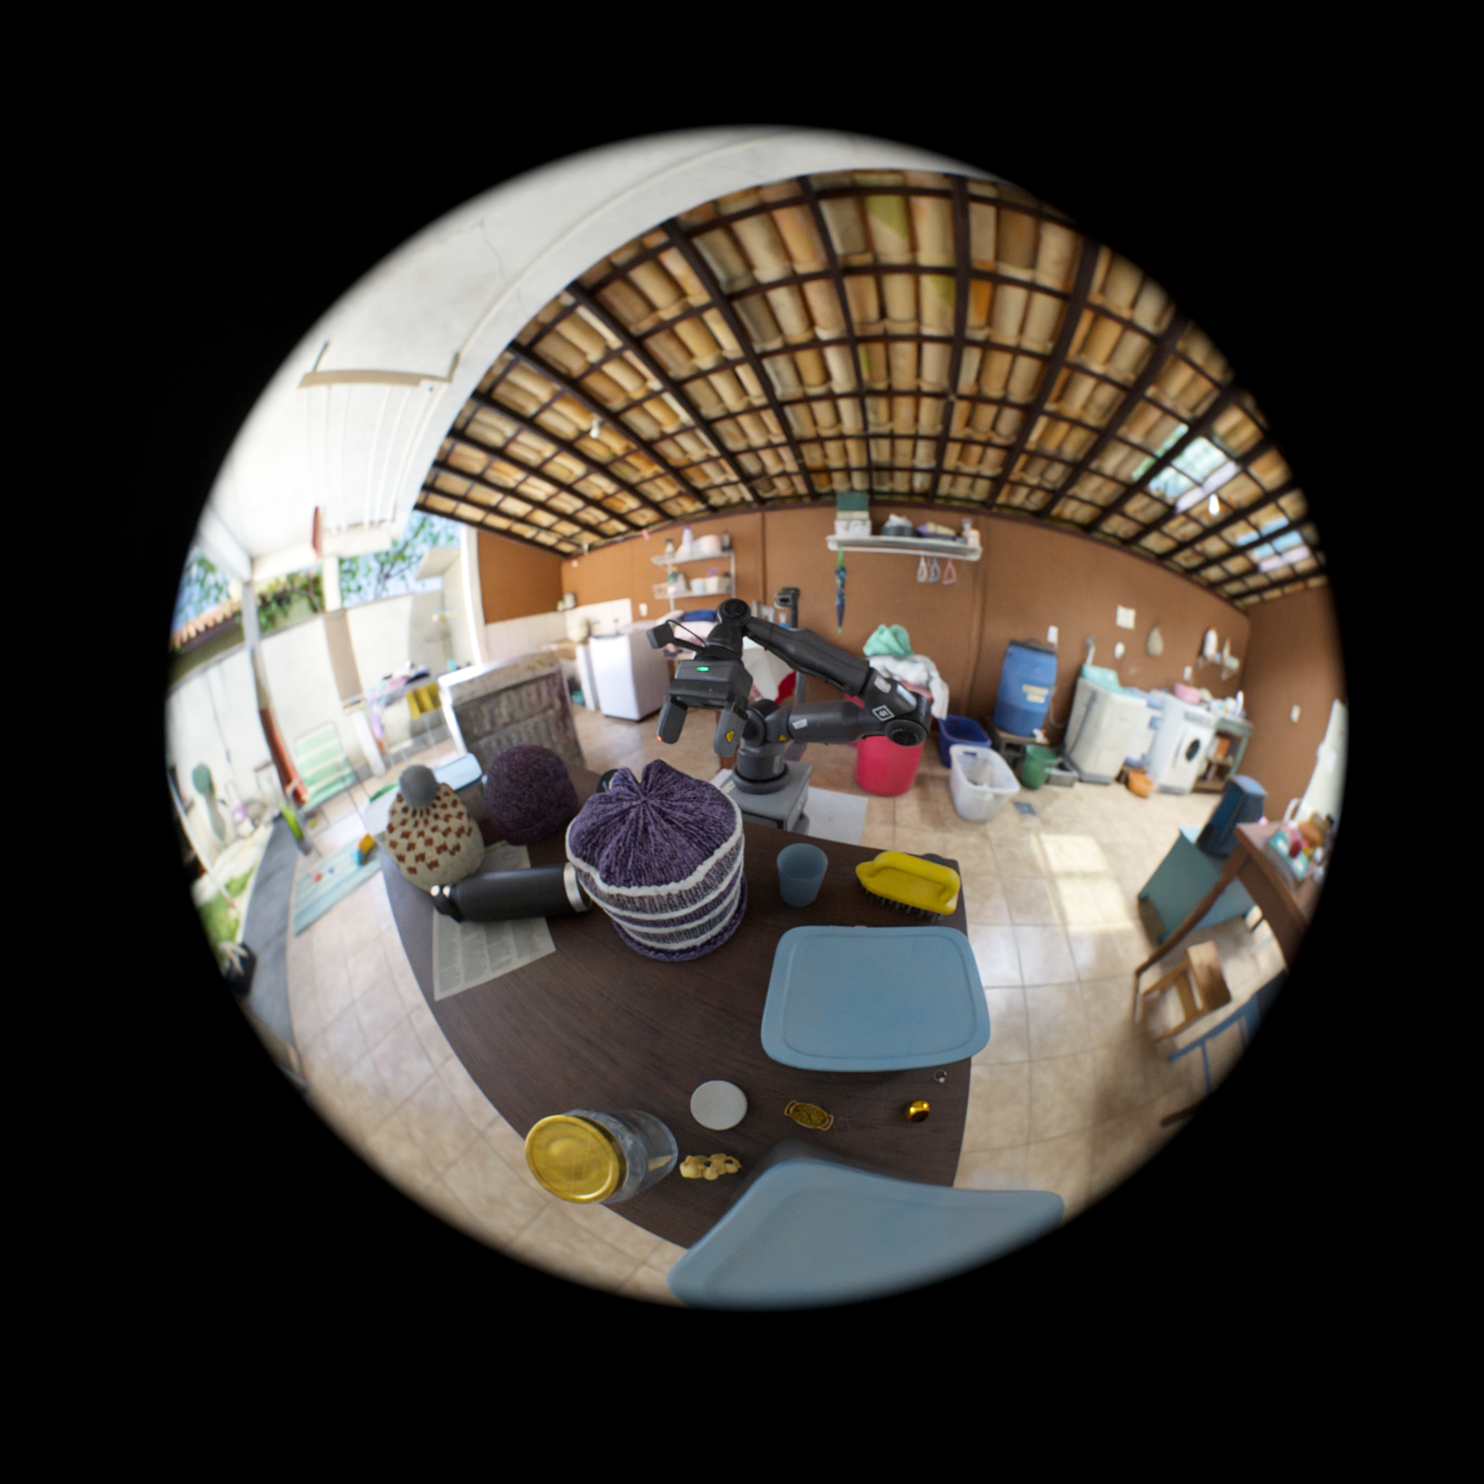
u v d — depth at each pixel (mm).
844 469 1812
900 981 177
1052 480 1109
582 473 1851
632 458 1774
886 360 810
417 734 2733
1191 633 878
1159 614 1082
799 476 2019
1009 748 1905
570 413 1151
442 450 974
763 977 268
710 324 670
